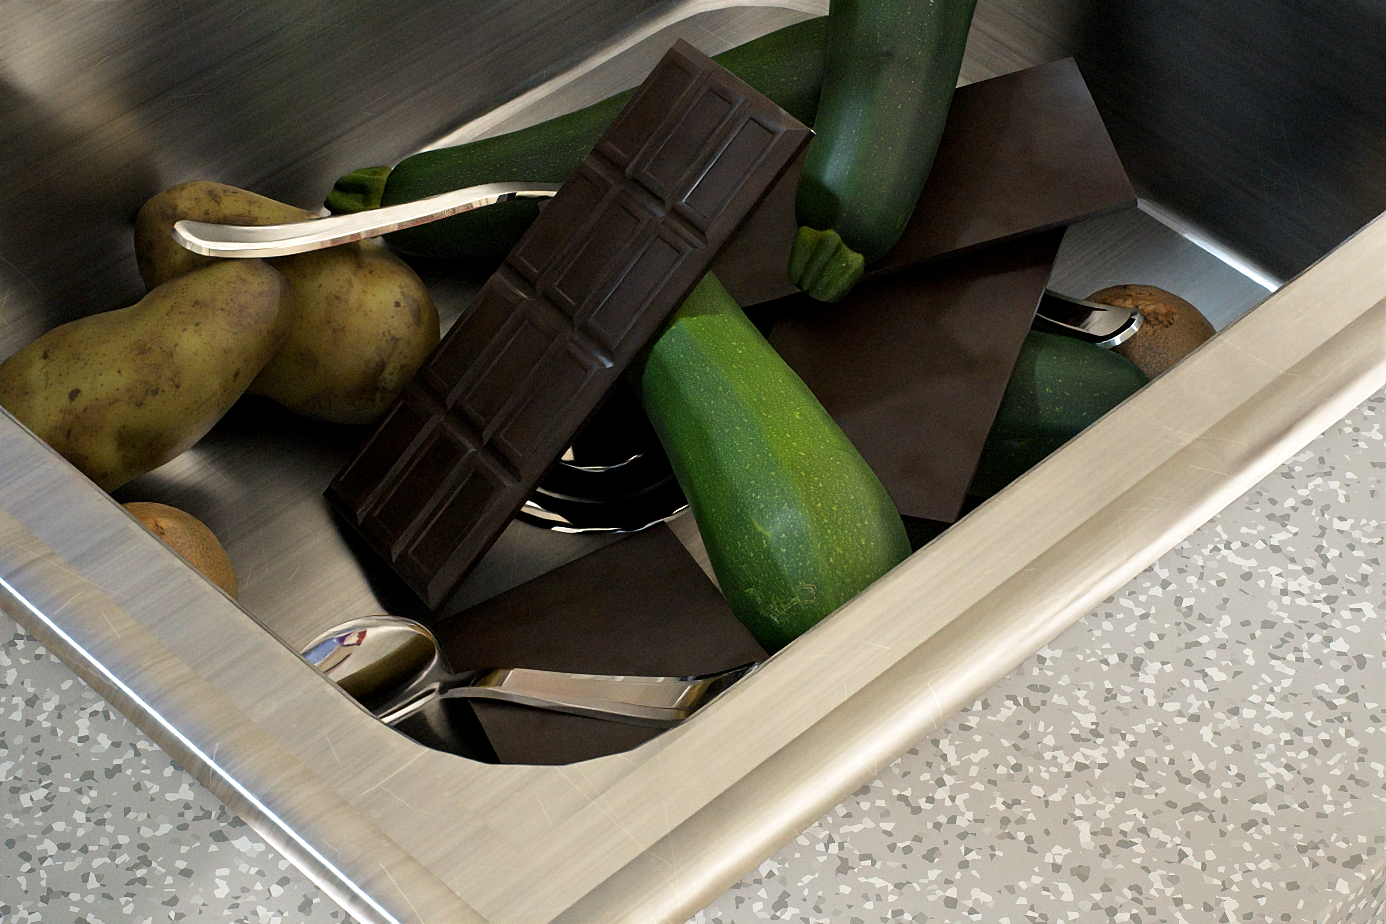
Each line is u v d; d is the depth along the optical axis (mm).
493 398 1015
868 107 1037
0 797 745
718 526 935
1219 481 820
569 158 1108
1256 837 748
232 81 1087
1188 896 737
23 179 1042
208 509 1046
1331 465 830
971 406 1010
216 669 770
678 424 969
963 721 769
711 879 732
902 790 755
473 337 1033
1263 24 1093
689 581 966
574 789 749
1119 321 1055
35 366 1015
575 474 1061
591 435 1069
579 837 739
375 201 1113
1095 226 1151
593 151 1039
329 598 1022
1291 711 774
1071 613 791
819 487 924
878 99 1039
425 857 734
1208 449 827
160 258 1063
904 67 1049
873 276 1044
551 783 750
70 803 745
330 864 731
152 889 729
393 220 1043
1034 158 1065
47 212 1056
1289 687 779
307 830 736
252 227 1035
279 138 1114
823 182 1027
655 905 725
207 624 779
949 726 768
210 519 1043
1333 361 850
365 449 1041
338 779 749
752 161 991
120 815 743
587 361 996
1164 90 1136
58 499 805
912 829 747
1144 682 779
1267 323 862
